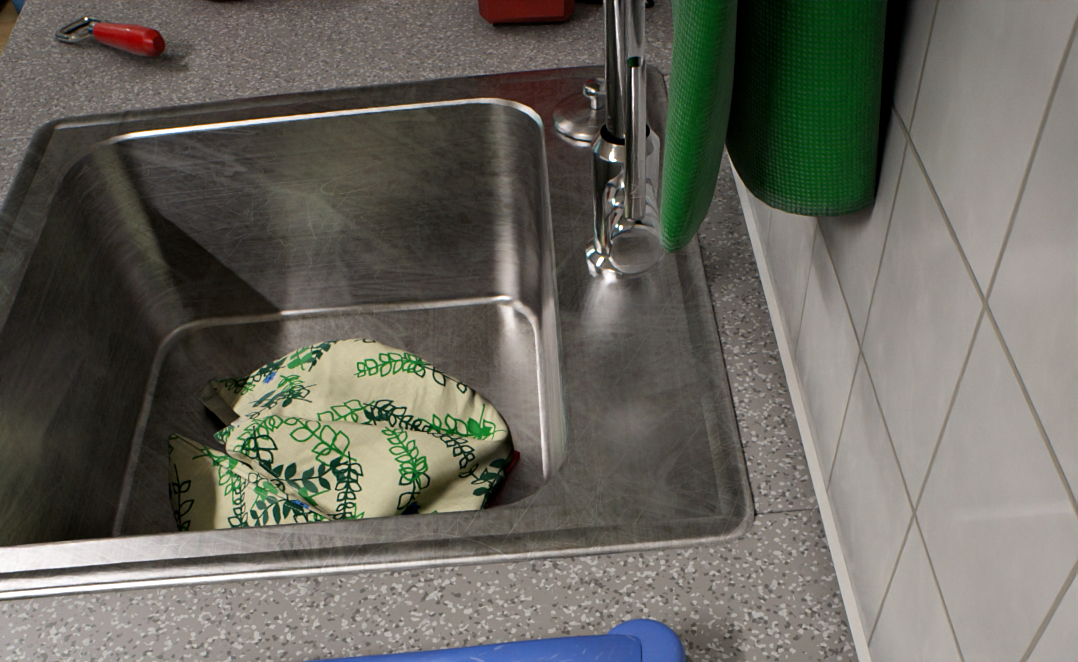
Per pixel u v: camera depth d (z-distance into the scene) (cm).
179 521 77.1
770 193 44.0
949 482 37.3
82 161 79.3
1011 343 31.3
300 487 74.5
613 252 59.6
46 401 72.3
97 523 77.6
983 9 31.1
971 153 33.0
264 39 87.9
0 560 55.8
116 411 82.6
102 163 80.6
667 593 52.4
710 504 55.2
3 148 80.6
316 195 84.8
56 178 77.1
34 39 90.6
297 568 54.2
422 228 87.6
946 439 37.3
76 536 74.4
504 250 89.3
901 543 43.2
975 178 32.9
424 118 80.4
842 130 39.8
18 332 69.5
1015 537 32.2
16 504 67.2
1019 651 32.5
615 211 59.6
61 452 73.6
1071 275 27.3
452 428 79.5
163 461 83.9
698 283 65.3
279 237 87.6
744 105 42.5
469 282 91.8
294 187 84.2
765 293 64.9
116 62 87.4
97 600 54.2
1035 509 30.6
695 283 65.3
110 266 84.1
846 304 48.6
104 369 81.4
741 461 56.7
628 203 57.6
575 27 85.7
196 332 92.8
